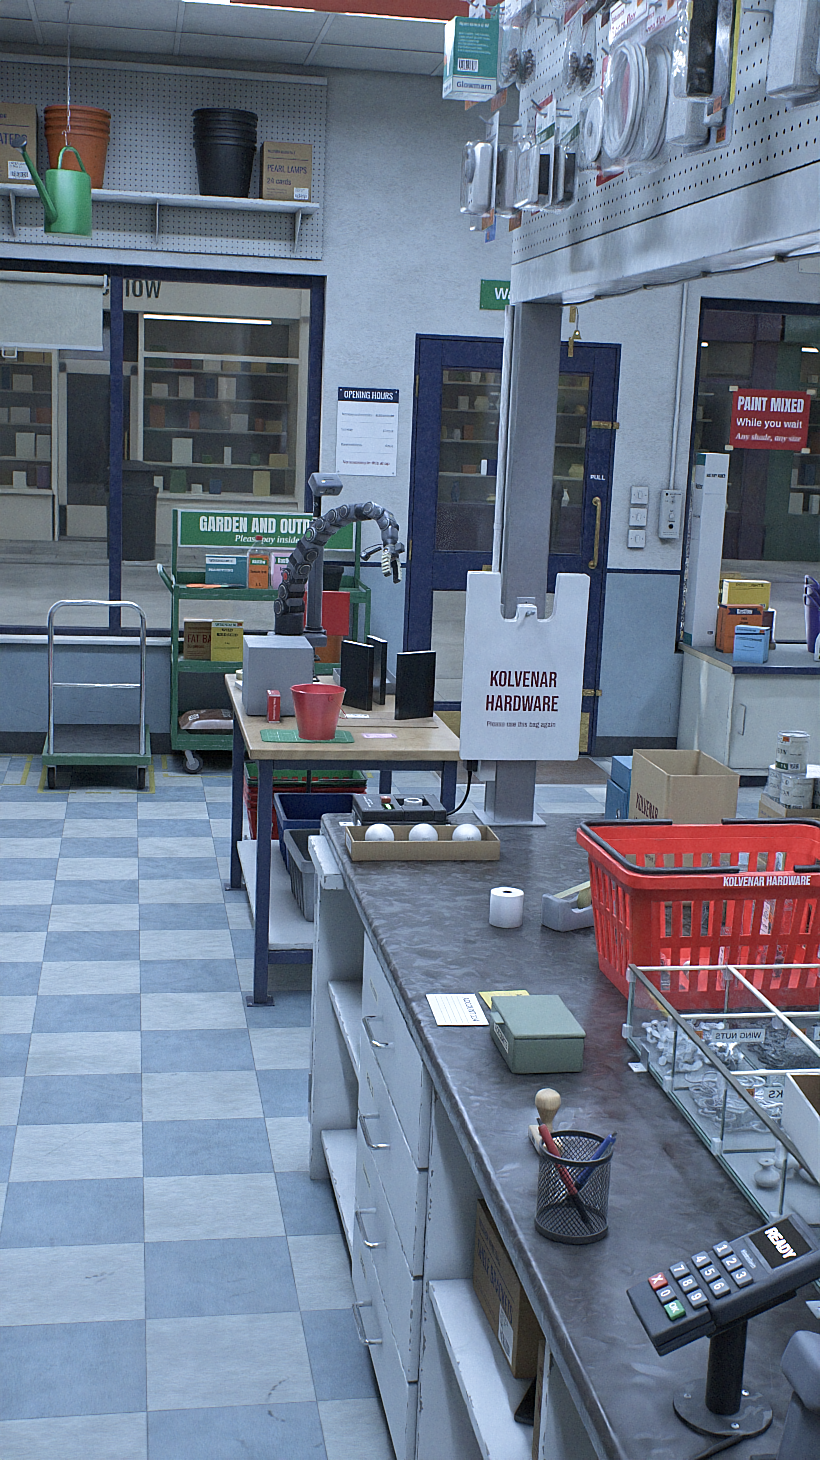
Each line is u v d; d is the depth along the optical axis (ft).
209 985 16.463
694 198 7.726
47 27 23.328
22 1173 12.343
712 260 7.685
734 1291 4.759
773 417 28.027
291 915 16.881
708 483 27.387
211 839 21.915
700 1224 6.100
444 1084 7.310
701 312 27.327
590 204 9.478
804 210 6.461
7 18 22.847
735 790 9.962
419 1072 7.947
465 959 8.927
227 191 24.524
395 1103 8.647
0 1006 15.665
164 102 24.916
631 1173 6.487
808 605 27.643
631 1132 6.859
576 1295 5.572
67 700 26.565
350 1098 12.373
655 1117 7.016
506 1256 7.380
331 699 15.690
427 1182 8.014
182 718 26.155
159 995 16.129
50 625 23.668
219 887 19.778
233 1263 11.186
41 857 20.729
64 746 24.644
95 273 25.629
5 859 20.573
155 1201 12.001
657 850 8.972
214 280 25.945
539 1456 5.814
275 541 26.417
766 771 26.363
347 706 17.713
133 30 23.286
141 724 24.207
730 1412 4.908
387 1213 8.884
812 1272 4.763
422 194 25.881
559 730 11.709
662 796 9.996
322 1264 11.222
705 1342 5.322
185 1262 11.172
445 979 8.601
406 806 11.430
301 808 19.347
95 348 25.679
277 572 26.059
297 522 26.413
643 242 8.491
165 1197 12.067
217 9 21.830
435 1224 7.982
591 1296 5.570
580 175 9.694
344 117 25.453
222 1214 11.851
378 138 25.600
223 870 20.498
